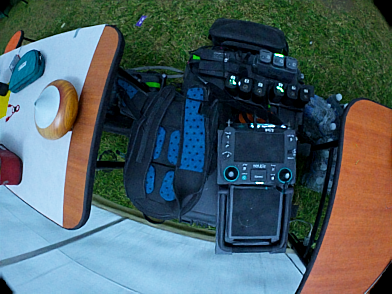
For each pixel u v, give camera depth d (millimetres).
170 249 838
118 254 680
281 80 810
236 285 598
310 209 1003
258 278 652
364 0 979
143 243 840
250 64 825
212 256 832
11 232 489
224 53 836
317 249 356
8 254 364
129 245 784
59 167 500
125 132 1101
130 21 1369
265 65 732
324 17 1060
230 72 844
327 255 346
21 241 476
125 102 650
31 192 524
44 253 487
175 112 647
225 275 669
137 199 677
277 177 493
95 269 529
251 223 529
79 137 492
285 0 1142
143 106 680
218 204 579
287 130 497
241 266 755
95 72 501
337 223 350
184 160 611
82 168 482
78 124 496
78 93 506
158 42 1282
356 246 328
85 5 1529
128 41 1345
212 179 842
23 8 1991
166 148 668
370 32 974
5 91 596
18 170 519
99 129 495
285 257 860
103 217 1022
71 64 526
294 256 870
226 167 521
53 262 465
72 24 1515
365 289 293
